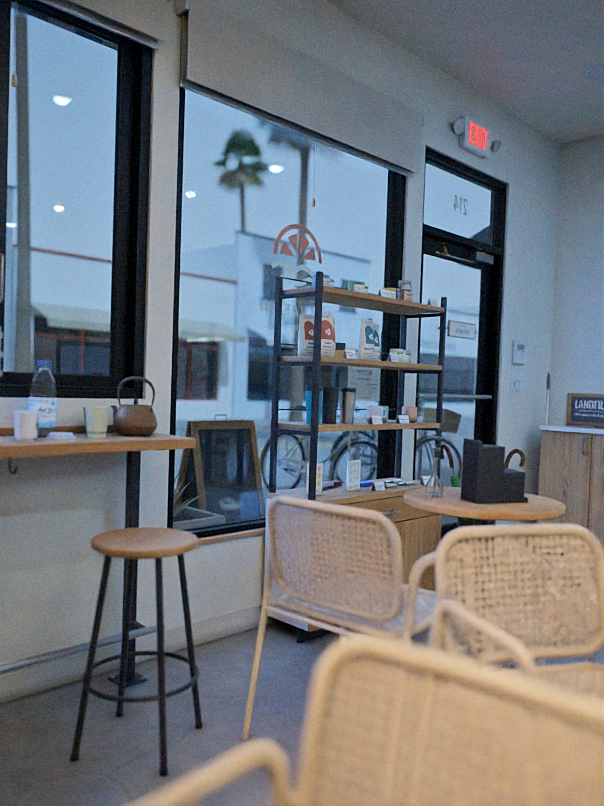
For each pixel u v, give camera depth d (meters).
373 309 3.655
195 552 2.995
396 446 3.901
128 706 2.430
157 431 2.830
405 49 3.867
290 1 3.240
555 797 0.794
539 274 5.111
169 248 2.831
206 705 2.458
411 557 3.531
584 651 1.794
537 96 4.431
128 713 2.380
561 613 1.810
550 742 0.811
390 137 3.698
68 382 2.627
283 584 2.242
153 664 2.796
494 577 1.771
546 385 5.039
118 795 1.910
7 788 1.924
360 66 3.607
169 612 2.913
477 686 0.874
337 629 2.088
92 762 2.069
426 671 0.916
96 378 2.709
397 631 1.997
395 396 3.979
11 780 1.963
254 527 3.257
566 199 5.224
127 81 2.745
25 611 2.473
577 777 0.783
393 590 1.969
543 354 5.214
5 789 1.919
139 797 1.904
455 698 0.891
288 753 2.157
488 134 4.438
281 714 2.410
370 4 3.432
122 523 2.735
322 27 3.397
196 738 2.229
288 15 3.235
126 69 2.740
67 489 2.565
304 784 0.971
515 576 1.793
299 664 2.846
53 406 2.362
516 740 0.835
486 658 1.718
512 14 3.479
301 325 3.170
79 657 2.626
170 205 2.825
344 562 2.045
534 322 5.090
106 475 2.676
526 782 0.818
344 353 3.195
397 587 1.947
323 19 3.399
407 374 4.018
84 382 2.674
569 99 4.459
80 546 2.612
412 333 4.034
